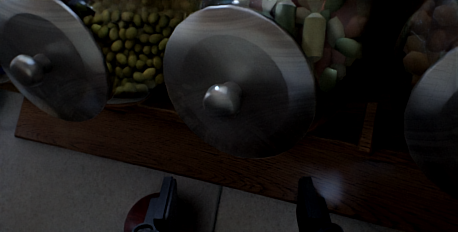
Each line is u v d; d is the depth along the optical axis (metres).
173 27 0.428
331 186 0.473
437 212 0.434
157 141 0.557
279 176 0.494
